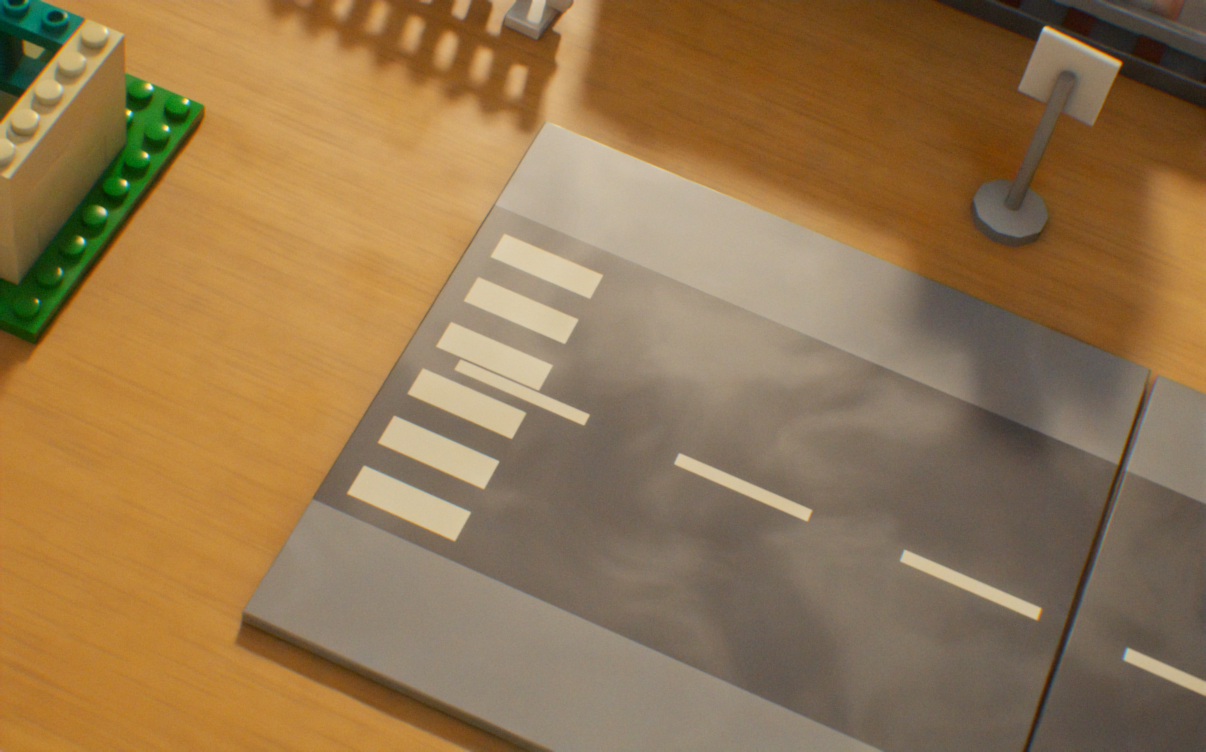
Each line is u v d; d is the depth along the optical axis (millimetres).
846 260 443
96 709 367
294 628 377
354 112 453
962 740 382
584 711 375
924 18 492
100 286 418
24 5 412
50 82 401
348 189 441
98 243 420
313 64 459
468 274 428
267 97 452
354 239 433
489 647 380
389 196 441
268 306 421
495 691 375
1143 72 487
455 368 414
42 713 365
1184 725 390
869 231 453
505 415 409
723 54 477
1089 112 434
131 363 409
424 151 449
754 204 453
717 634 388
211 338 415
